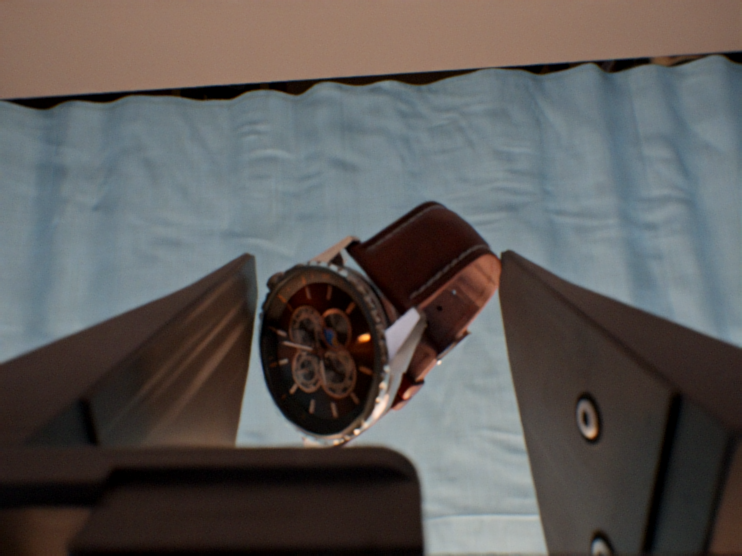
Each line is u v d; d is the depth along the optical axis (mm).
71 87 543
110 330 77
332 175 535
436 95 568
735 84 558
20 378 63
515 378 113
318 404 117
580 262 519
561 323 88
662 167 538
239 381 111
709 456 54
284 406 122
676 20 496
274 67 530
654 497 63
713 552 55
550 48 527
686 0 470
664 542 62
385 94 560
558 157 546
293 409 121
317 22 470
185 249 535
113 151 556
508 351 118
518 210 520
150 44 485
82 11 440
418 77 993
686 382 59
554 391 92
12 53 486
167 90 1543
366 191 543
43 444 53
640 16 488
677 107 559
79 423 58
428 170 552
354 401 109
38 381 62
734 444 51
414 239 112
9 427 52
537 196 525
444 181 544
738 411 53
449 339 142
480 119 545
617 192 524
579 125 548
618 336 72
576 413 82
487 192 526
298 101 579
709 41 531
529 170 531
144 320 81
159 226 532
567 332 85
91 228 540
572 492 85
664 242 524
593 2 466
